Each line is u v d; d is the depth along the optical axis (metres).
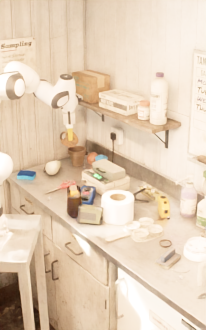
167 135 2.435
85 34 2.851
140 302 1.987
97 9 2.684
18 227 2.163
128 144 2.734
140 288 1.963
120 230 2.191
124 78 2.628
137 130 2.638
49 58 2.744
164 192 2.543
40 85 2.336
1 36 2.521
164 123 2.298
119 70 2.649
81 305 2.375
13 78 1.925
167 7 2.230
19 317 2.967
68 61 2.824
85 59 2.893
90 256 2.180
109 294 2.156
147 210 2.365
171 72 2.314
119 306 2.137
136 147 2.679
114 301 2.187
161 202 2.281
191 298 1.730
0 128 2.683
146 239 2.111
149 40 2.390
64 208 2.389
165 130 2.439
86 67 2.909
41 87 2.334
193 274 1.868
